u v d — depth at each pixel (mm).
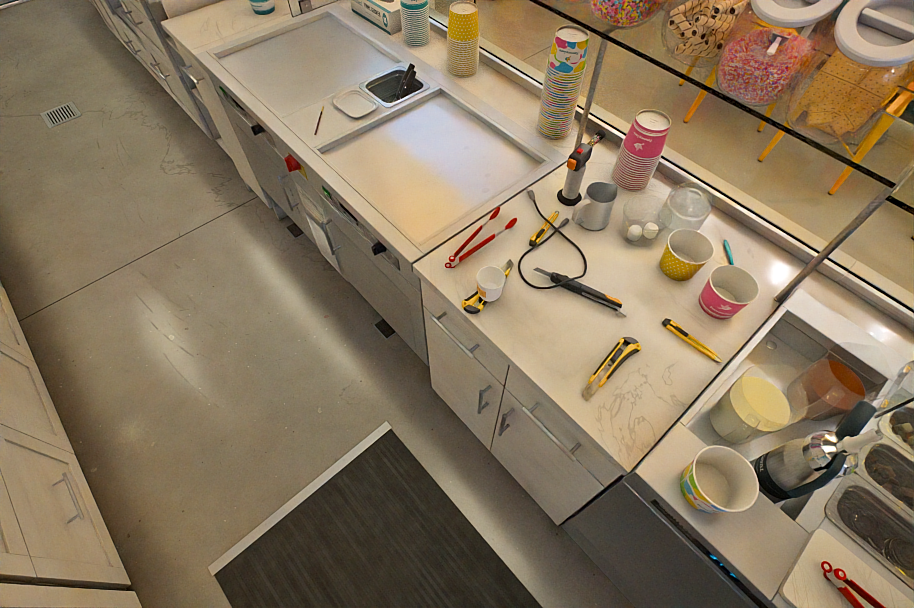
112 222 2265
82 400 1772
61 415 1739
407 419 1748
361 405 1775
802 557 738
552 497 1345
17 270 2102
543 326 1012
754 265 1109
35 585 1060
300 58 1597
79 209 2310
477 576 1469
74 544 1254
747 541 761
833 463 684
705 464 821
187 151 2552
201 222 2271
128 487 1604
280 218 2280
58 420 1608
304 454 1673
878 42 659
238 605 1420
